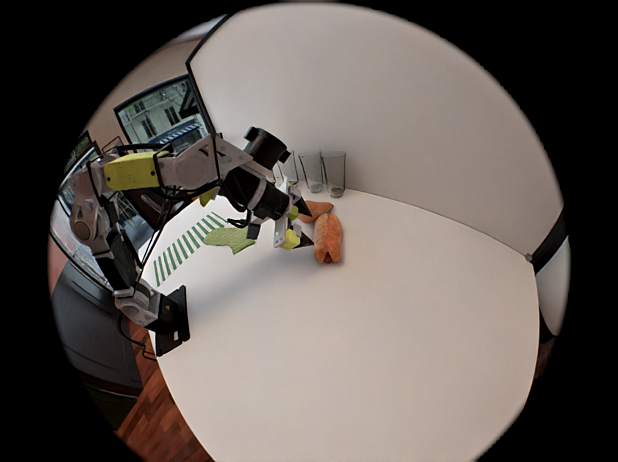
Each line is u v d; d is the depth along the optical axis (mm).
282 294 329
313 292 320
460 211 339
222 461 128
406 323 245
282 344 264
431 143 276
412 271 304
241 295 345
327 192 557
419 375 187
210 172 162
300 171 630
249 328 293
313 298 311
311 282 335
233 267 405
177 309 334
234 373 239
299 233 267
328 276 337
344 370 220
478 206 289
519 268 223
